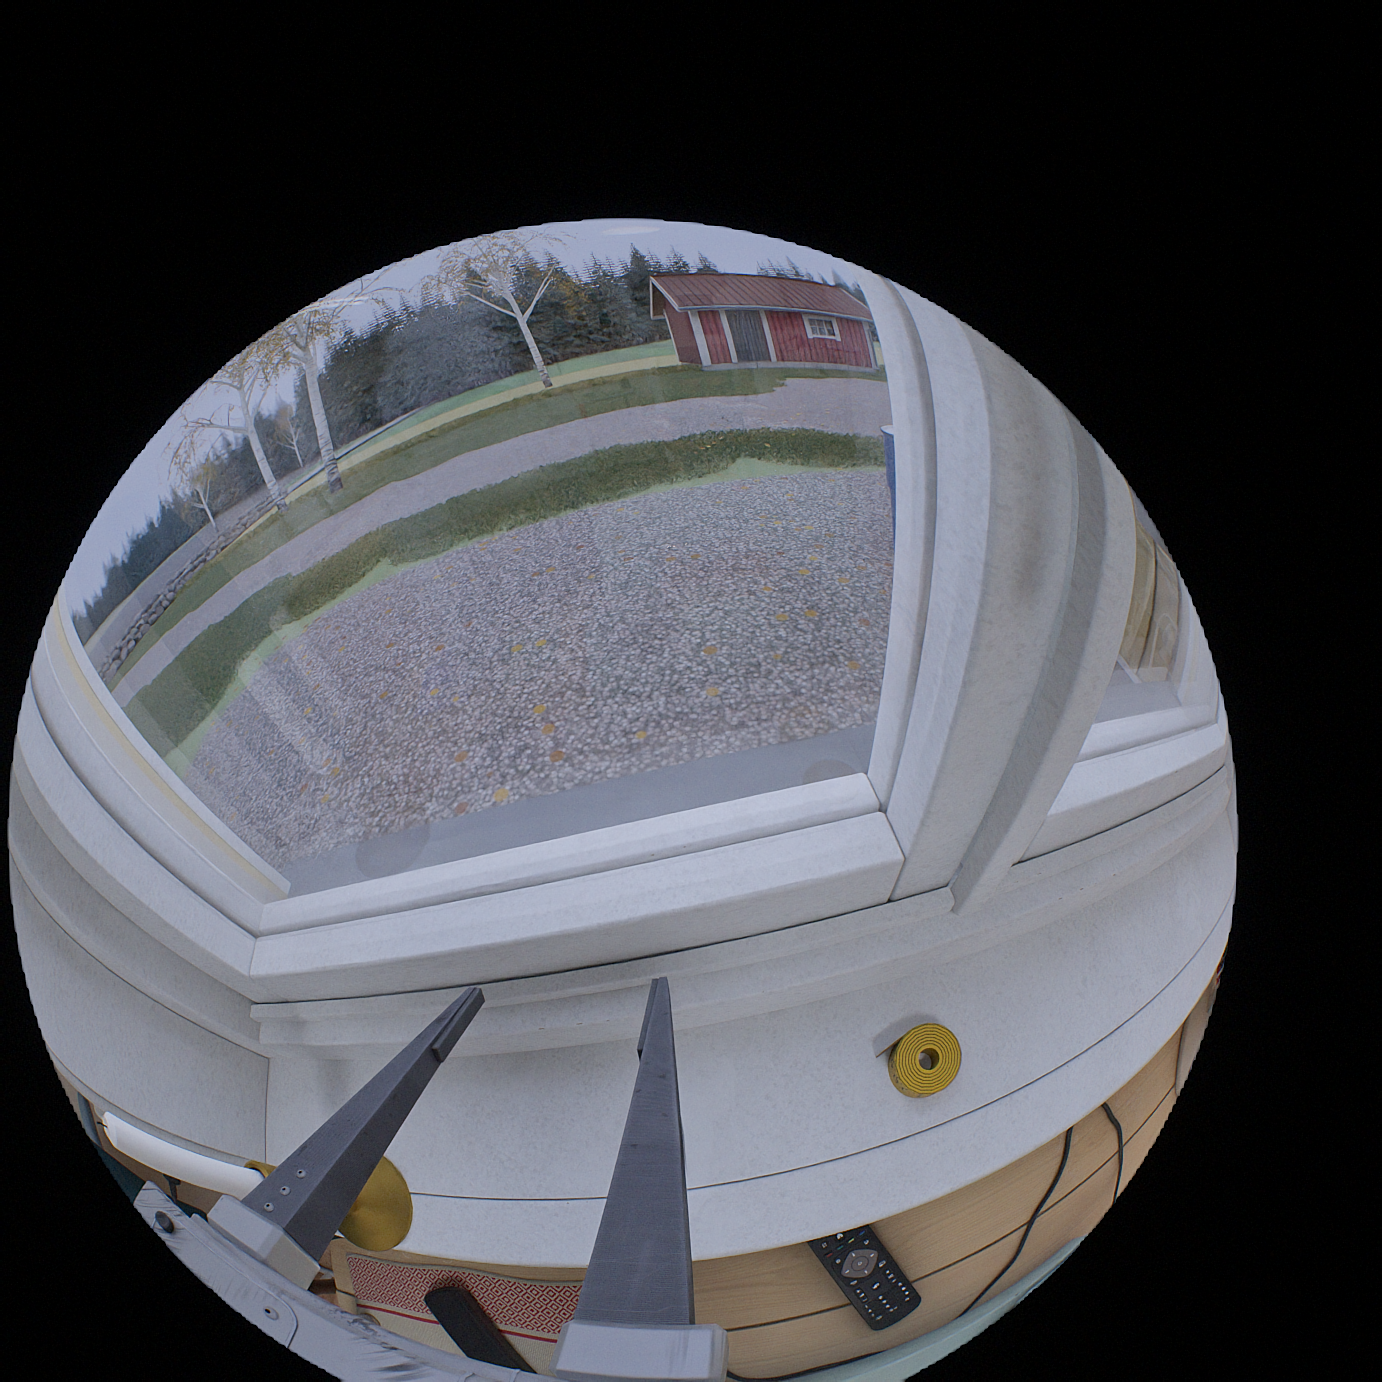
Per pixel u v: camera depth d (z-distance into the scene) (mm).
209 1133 250
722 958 275
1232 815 197
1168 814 228
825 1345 244
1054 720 141
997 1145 212
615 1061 310
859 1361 208
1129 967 234
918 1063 249
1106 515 68
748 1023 305
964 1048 257
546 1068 316
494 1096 311
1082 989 244
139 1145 110
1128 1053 199
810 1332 261
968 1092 240
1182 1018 176
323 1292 484
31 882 124
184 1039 266
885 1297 250
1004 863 215
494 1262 242
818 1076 275
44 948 136
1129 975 231
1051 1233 217
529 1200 268
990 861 215
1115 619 97
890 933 270
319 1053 327
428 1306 313
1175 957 211
